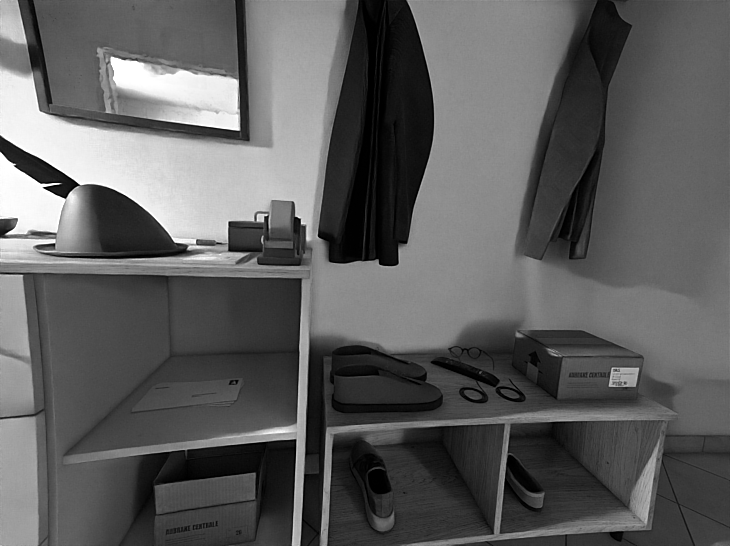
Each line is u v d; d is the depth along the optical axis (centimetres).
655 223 126.9
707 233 131.5
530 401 90.9
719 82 120.9
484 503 94.9
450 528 91.0
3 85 85.8
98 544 74.4
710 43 117.7
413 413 81.3
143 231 66.1
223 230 99.6
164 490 75.8
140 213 67.0
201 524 79.5
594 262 125.3
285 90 96.1
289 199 101.4
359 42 86.4
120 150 91.7
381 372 84.4
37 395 56.6
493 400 89.9
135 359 82.2
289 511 90.7
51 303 56.7
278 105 96.5
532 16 105.4
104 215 61.9
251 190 99.1
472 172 110.6
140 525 86.7
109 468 75.2
